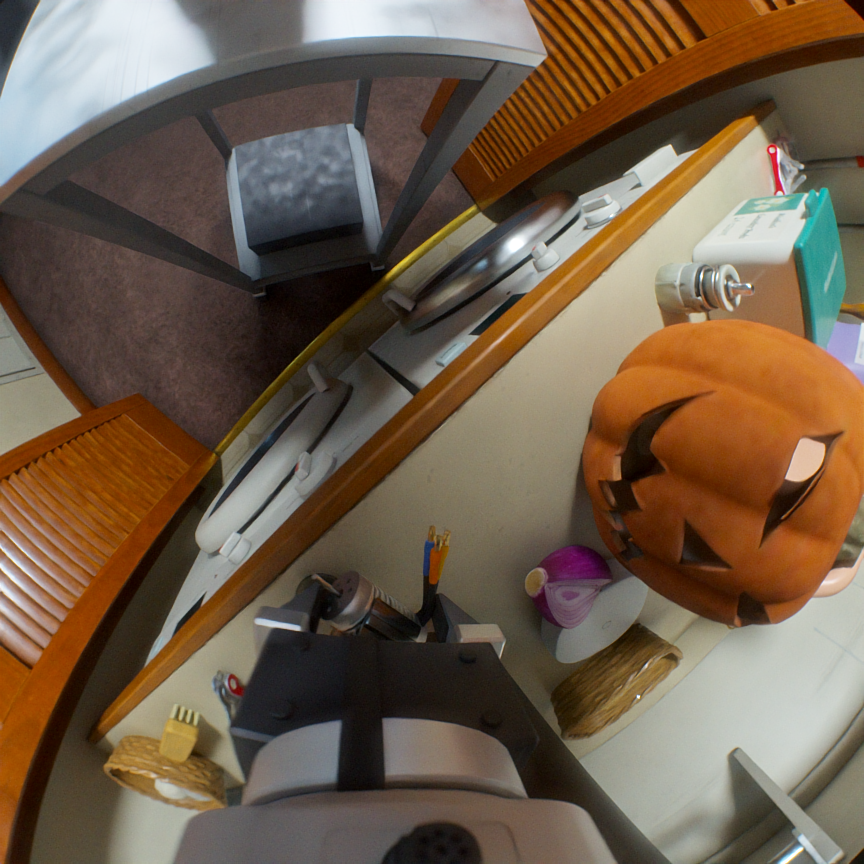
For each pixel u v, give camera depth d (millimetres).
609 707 379
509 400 222
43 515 359
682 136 422
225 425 1009
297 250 723
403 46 109
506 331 208
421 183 340
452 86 585
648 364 177
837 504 70
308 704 67
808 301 134
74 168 98
